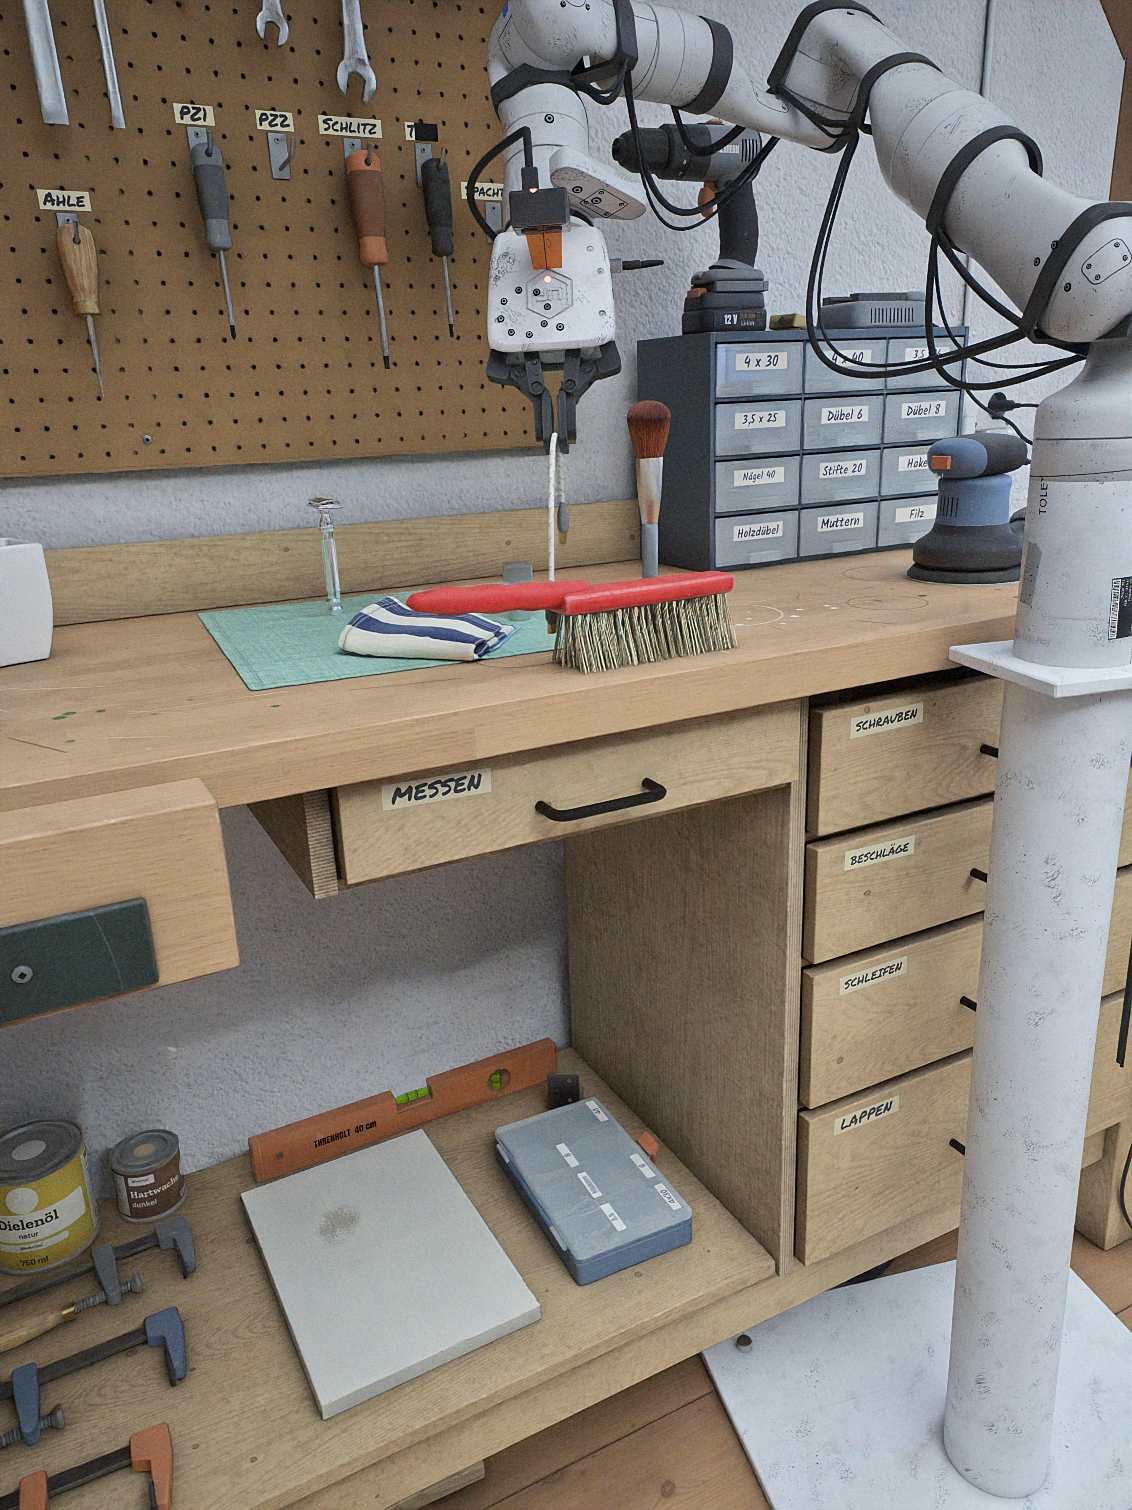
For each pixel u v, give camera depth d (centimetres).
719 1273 114.7
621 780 88.7
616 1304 111.3
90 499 113.7
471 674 86.5
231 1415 101.3
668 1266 115.8
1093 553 84.0
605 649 86.0
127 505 115.4
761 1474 116.1
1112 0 156.7
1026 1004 96.4
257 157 110.5
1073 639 86.3
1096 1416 121.3
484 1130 138.1
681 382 126.5
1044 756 89.6
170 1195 125.9
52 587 111.1
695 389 124.3
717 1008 117.6
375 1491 100.5
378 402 122.1
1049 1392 109.9
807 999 106.4
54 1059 127.1
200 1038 134.6
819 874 101.6
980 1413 111.2
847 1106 112.0
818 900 102.4
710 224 137.6
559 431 87.8
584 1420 124.1
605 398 137.1
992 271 86.4
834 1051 108.8
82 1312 113.5
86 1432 100.4
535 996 156.2
